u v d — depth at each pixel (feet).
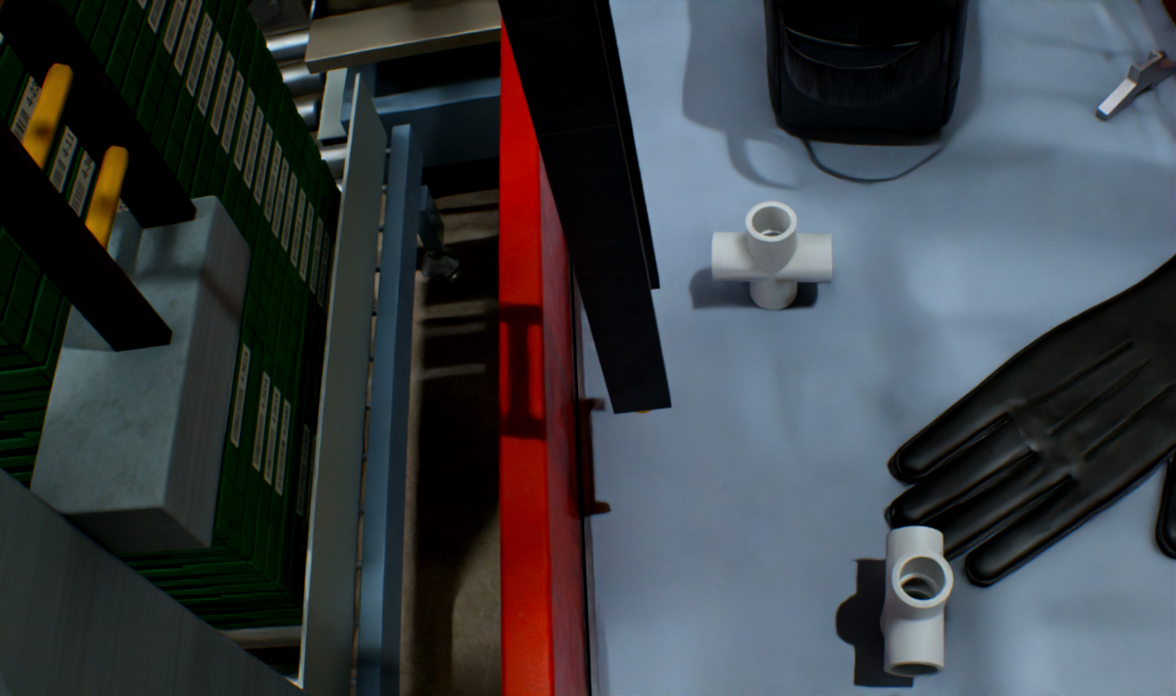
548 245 1.896
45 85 1.160
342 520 4.231
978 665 1.610
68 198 2.700
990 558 1.658
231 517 3.469
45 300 2.549
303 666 3.631
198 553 3.528
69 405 1.293
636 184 1.409
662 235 2.151
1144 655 1.565
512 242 1.821
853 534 1.762
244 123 3.932
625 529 1.834
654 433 1.922
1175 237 1.958
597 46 0.951
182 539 1.276
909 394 1.881
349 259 4.733
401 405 4.843
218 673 1.530
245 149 3.950
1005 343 1.901
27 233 1.122
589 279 1.242
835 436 1.862
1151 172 2.047
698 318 2.035
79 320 1.366
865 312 1.984
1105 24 2.279
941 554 1.591
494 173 6.428
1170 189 2.018
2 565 1.070
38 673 1.100
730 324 2.017
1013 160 2.115
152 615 1.371
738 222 2.138
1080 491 1.689
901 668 1.557
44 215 1.099
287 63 7.003
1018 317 1.925
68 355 1.337
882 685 1.621
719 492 1.843
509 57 2.065
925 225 2.065
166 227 1.427
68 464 1.246
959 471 1.746
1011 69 2.246
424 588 5.102
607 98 1.006
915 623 1.519
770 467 1.852
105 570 1.275
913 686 1.611
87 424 1.273
